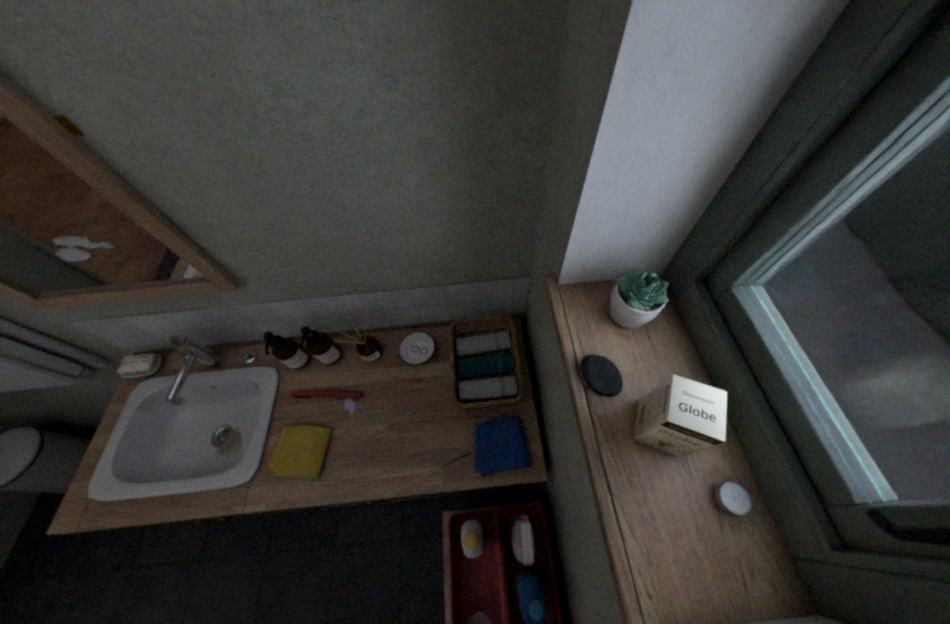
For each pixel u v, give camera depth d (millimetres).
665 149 416
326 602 1406
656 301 536
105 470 905
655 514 450
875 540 344
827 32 322
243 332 1057
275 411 982
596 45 369
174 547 1527
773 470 434
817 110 337
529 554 750
